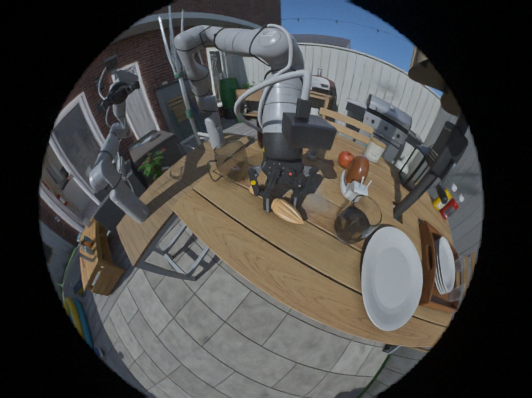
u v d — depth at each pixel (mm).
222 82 1976
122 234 394
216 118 585
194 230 277
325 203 311
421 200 312
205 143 800
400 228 250
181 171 625
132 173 856
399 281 162
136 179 922
